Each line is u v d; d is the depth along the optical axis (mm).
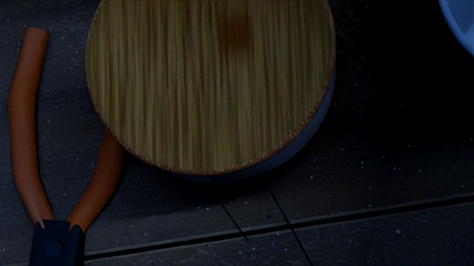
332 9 427
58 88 466
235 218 423
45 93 468
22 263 455
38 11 479
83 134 457
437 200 396
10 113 458
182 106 327
